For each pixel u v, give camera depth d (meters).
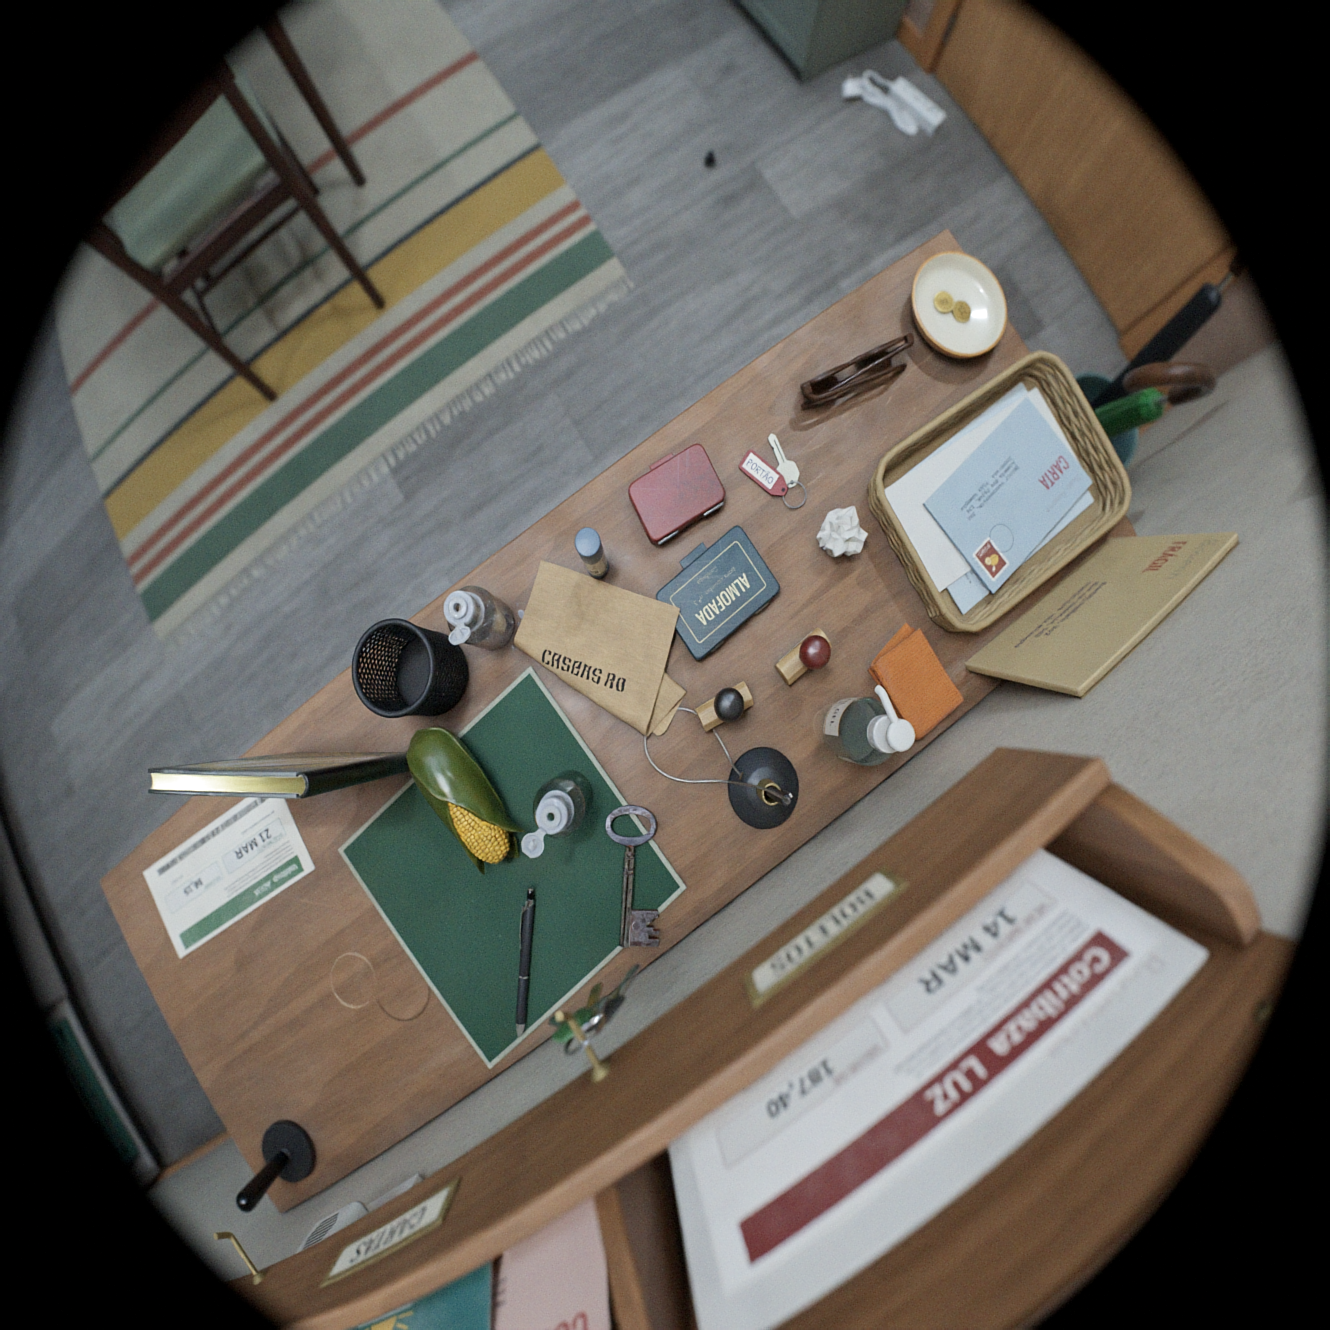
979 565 0.628
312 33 1.540
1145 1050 0.183
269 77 1.532
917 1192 0.196
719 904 0.629
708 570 0.629
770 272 1.492
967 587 0.637
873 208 1.501
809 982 0.246
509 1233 0.226
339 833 0.634
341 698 0.641
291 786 0.429
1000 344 0.659
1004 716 0.568
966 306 0.651
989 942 0.258
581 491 0.651
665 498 0.629
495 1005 0.621
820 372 0.657
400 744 0.639
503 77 1.526
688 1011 0.294
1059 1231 0.151
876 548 0.648
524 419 1.474
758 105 1.518
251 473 1.467
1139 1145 0.155
